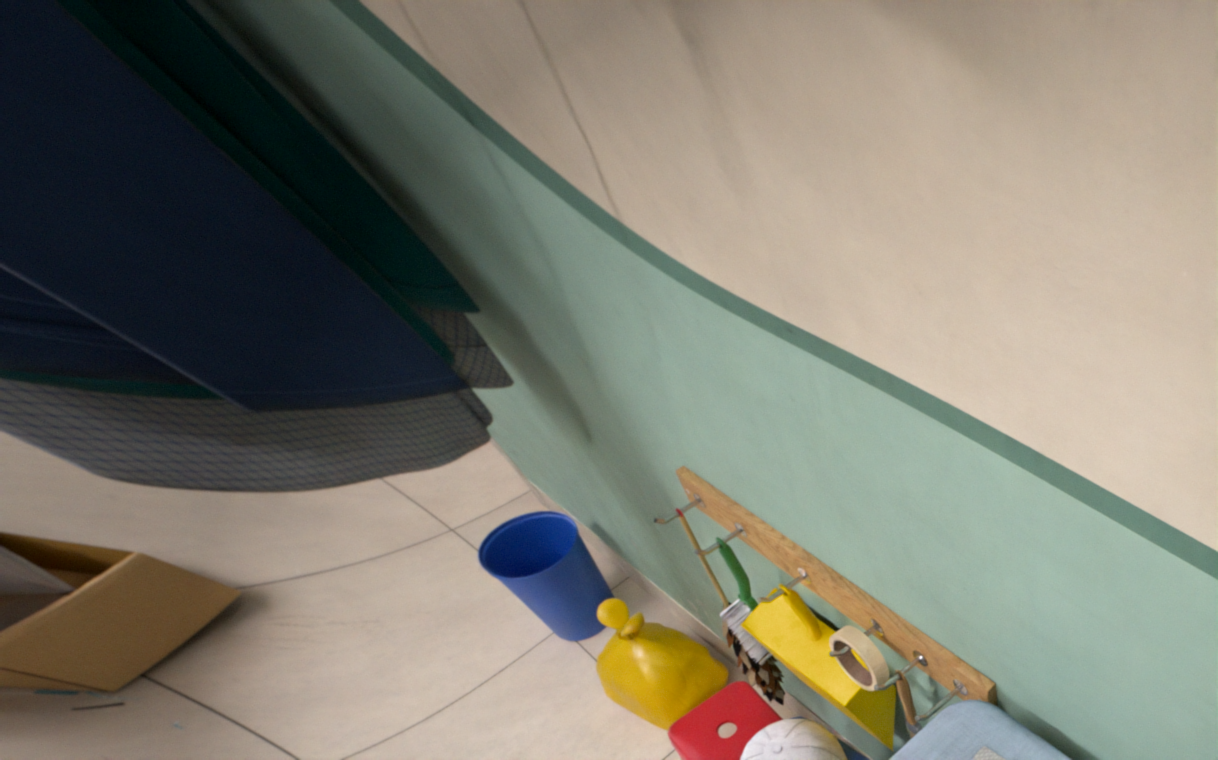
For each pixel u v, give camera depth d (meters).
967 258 0.487
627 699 1.780
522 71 0.708
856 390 0.686
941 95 0.421
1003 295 0.491
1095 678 0.765
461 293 1.145
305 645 1.948
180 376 1.014
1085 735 0.872
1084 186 0.397
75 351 0.992
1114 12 0.346
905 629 0.975
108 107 0.925
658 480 1.281
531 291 1.052
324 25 0.914
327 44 0.940
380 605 2.025
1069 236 0.425
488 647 1.962
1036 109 0.389
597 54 0.619
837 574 1.022
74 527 2.084
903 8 0.413
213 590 1.960
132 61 1.007
